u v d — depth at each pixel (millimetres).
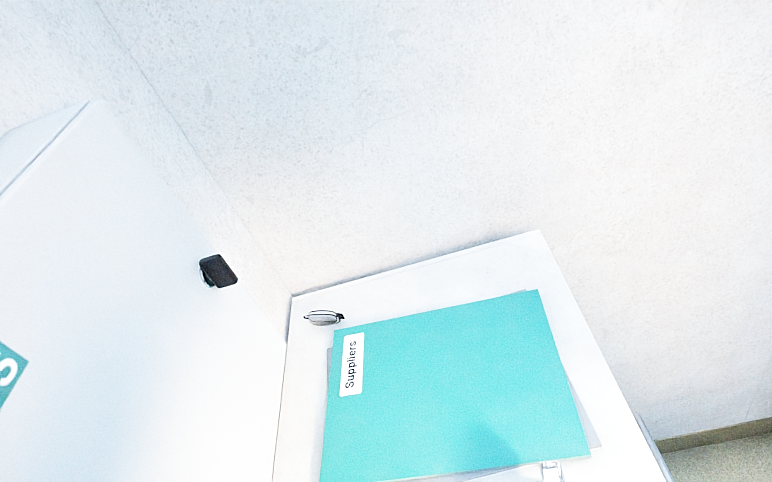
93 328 292
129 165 370
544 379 560
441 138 667
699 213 788
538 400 544
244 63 582
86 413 270
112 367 298
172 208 411
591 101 643
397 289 760
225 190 702
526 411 540
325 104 623
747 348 1062
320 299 802
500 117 651
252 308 506
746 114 671
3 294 242
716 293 928
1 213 253
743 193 765
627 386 1140
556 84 624
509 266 719
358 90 613
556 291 659
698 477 1328
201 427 367
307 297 816
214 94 605
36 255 267
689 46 601
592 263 852
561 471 439
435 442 548
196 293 411
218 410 395
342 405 624
